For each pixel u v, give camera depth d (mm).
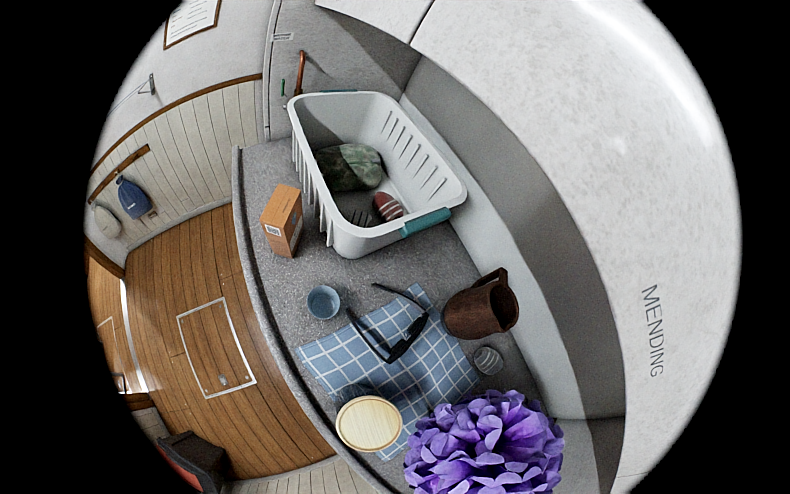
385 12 100
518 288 525
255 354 866
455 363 466
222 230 1050
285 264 404
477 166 518
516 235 489
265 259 386
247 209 405
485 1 50
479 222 575
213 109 538
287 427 725
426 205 559
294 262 415
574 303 389
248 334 898
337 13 256
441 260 590
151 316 473
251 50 431
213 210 1054
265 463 481
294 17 209
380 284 484
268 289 364
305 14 217
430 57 96
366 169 530
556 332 445
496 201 508
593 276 338
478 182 533
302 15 216
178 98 306
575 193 67
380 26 112
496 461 152
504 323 397
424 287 529
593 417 317
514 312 399
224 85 481
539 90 61
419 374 419
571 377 408
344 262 469
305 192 462
